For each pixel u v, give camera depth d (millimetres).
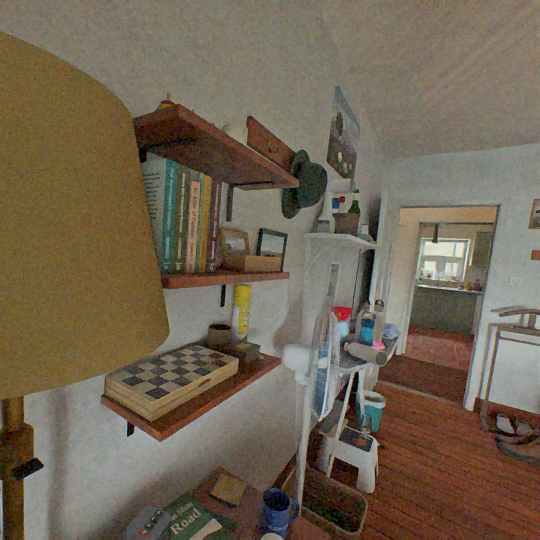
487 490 1842
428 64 1677
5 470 319
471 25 1387
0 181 190
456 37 1466
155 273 316
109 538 703
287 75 1148
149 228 319
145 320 276
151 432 515
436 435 2400
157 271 328
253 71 956
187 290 825
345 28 1435
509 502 1760
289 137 1229
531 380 2613
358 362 1442
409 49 1570
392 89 1938
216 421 1034
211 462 1039
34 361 192
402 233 4348
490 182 2718
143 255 288
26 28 448
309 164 1199
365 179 2505
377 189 3019
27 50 207
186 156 641
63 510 596
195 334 878
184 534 769
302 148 1352
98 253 233
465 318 6241
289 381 1590
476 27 1396
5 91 197
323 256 1813
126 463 718
